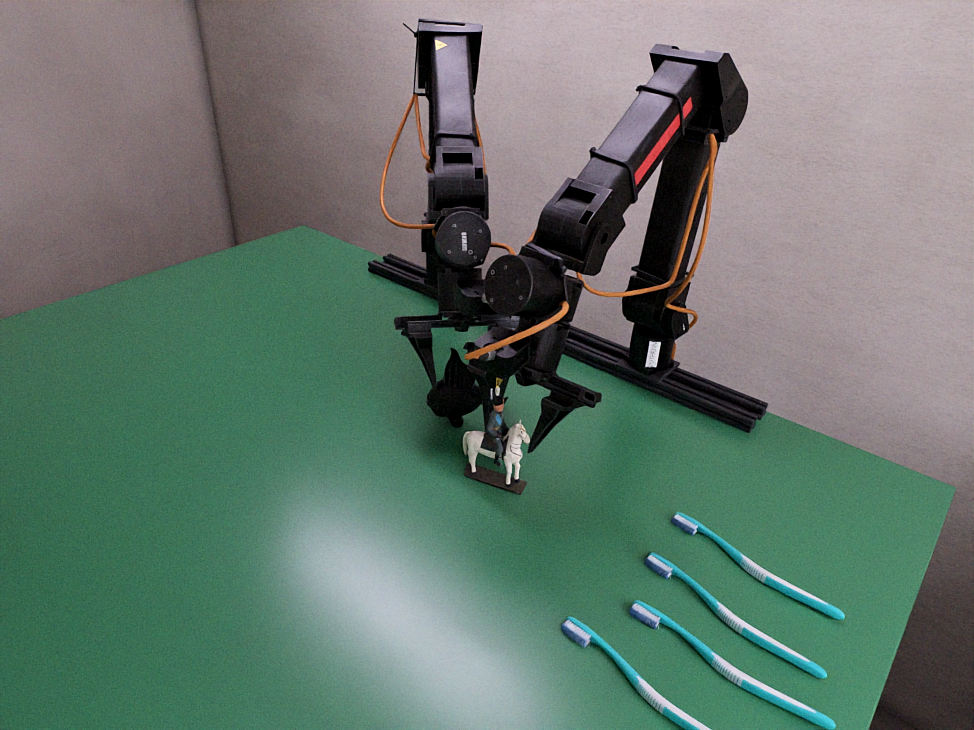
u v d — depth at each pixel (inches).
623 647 24.68
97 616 25.19
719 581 27.37
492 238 66.95
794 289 49.38
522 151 60.48
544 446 34.39
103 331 42.99
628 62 50.92
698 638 25.09
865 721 22.56
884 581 27.61
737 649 24.74
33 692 22.63
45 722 21.79
